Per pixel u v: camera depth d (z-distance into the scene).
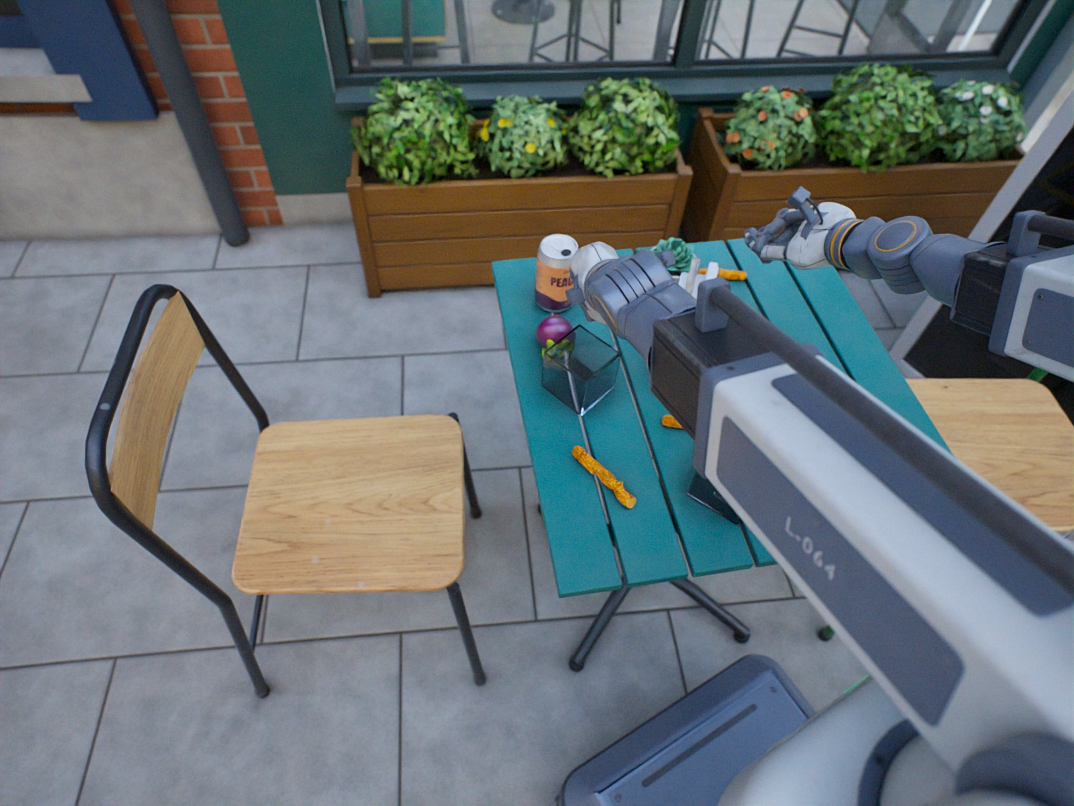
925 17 3.385
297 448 1.276
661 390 0.560
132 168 2.095
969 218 2.130
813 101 2.163
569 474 0.951
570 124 1.906
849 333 1.125
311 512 1.198
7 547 1.626
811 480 0.382
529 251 2.065
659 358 0.549
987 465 1.295
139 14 1.690
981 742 0.306
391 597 1.578
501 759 1.384
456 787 1.352
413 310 2.121
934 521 0.344
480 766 1.375
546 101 2.041
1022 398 1.394
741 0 3.472
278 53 1.893
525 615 1.562
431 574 1.137
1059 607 0.301
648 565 0.874
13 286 2.136
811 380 0.415
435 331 2.072
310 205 2.289
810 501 0.385
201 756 1.374
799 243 0.875
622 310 0.609
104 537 1.647
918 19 3.368
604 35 3.215
